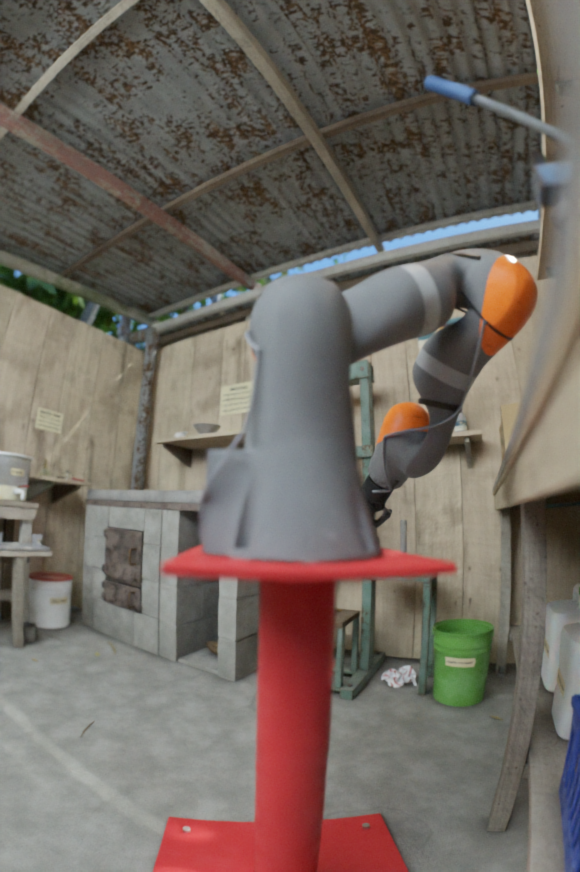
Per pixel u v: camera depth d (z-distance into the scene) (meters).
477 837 0.488
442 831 0.542
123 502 2.150
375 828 0.588
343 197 2.080
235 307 3.255
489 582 1.643
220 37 1.063
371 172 1.851
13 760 0.708
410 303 0.591
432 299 0.593
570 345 0.180
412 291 0.587
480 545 1.710
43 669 1.388
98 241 2.394
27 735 0.859
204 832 0.583
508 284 0.590
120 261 2.666
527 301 0.589
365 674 1.520
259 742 0.460
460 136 1.525
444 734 1.004
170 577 1.854
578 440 0.192
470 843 0.474
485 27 0.883
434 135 1.539
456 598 1.708
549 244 1.019
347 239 2.516
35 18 0.789
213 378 2.866
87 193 1.932
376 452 0.889
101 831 0.533
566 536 1.495
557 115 0.570
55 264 2.588
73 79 1.154
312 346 0.509
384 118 1.486
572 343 0.178
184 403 2.973
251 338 0.607
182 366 3.079
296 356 0.510
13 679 1.217
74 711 1.090
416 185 1.931
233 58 1.180
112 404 2.996
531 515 0.669
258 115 1.502
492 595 1.620
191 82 1.280
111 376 3.008
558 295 0.159
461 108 1.342
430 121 1.455
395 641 1.810
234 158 1.777
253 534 0.491
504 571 1.544
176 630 1.773
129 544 2.040
